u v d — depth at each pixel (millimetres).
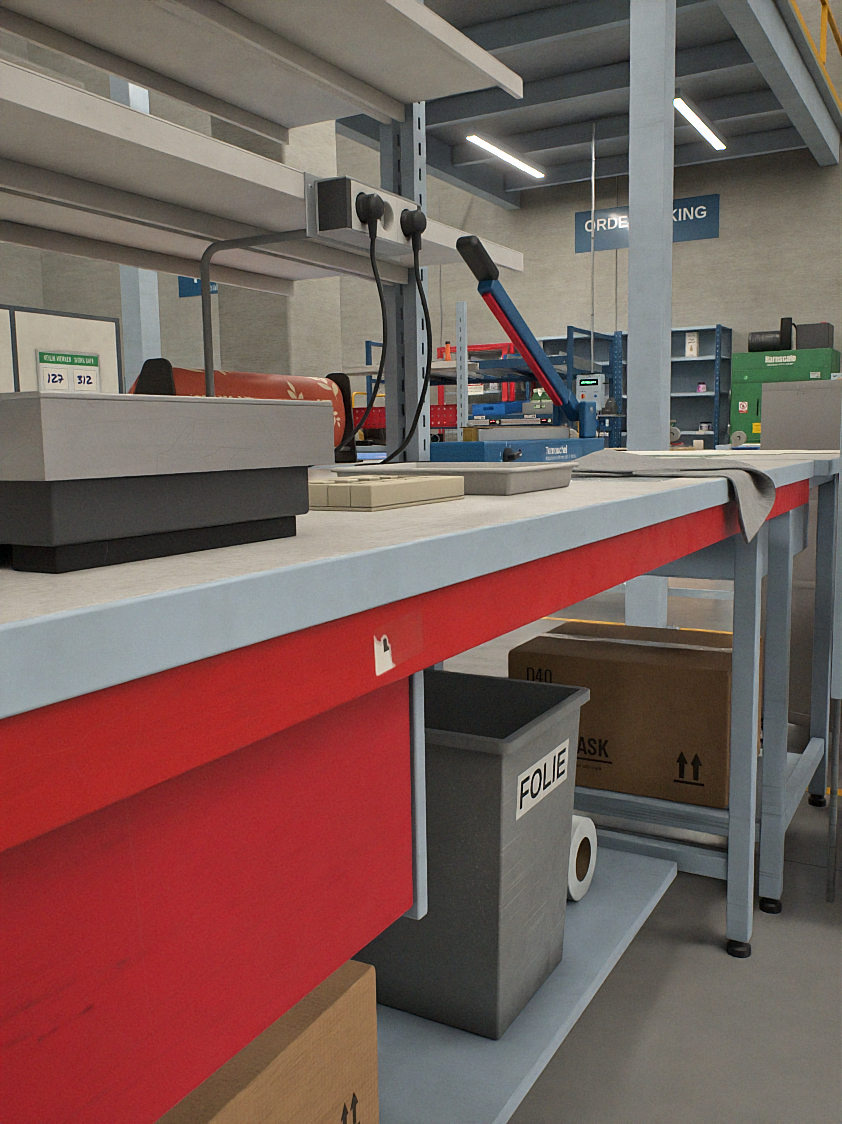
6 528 418
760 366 9038
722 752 2072
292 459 526
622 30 6706
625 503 830
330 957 533
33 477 391
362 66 1781
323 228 1309
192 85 1861
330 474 1465
